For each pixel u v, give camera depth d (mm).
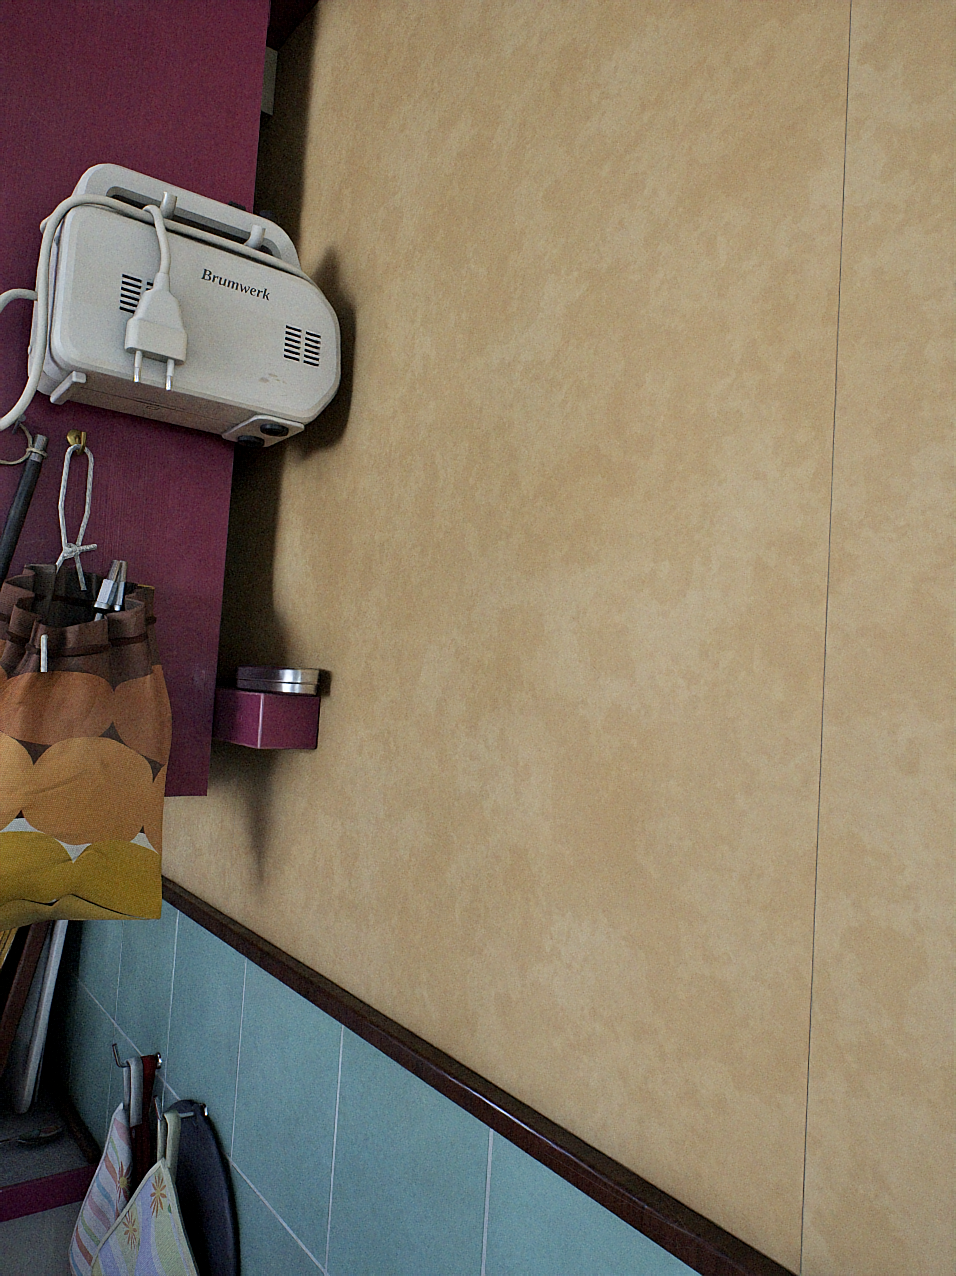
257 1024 669
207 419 629
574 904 429
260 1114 653
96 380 561
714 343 390
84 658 563
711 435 387
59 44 627
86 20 638
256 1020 671
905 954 303
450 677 524
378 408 618
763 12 384
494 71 541
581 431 453
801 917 334
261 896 700
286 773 683
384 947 556
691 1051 368
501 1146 444
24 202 613
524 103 514
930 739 302
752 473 368
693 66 413
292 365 618
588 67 472
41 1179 897
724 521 378
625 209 441
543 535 469
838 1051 319
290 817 672
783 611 351
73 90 632
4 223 606
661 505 406
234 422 633
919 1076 296
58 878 568
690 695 384
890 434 323
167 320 553
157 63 667
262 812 711
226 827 765
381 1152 526
